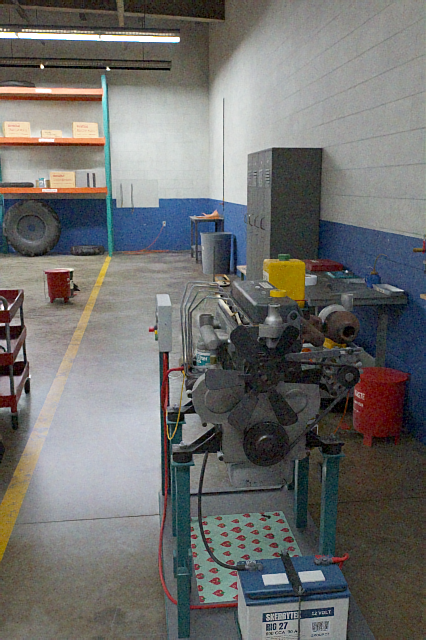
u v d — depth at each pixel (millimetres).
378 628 2100
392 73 3868
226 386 1720
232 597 1987
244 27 8963
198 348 2091
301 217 5471
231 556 2206
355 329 1983
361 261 4505
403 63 3706
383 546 2575
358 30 4430
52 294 7856
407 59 3650
